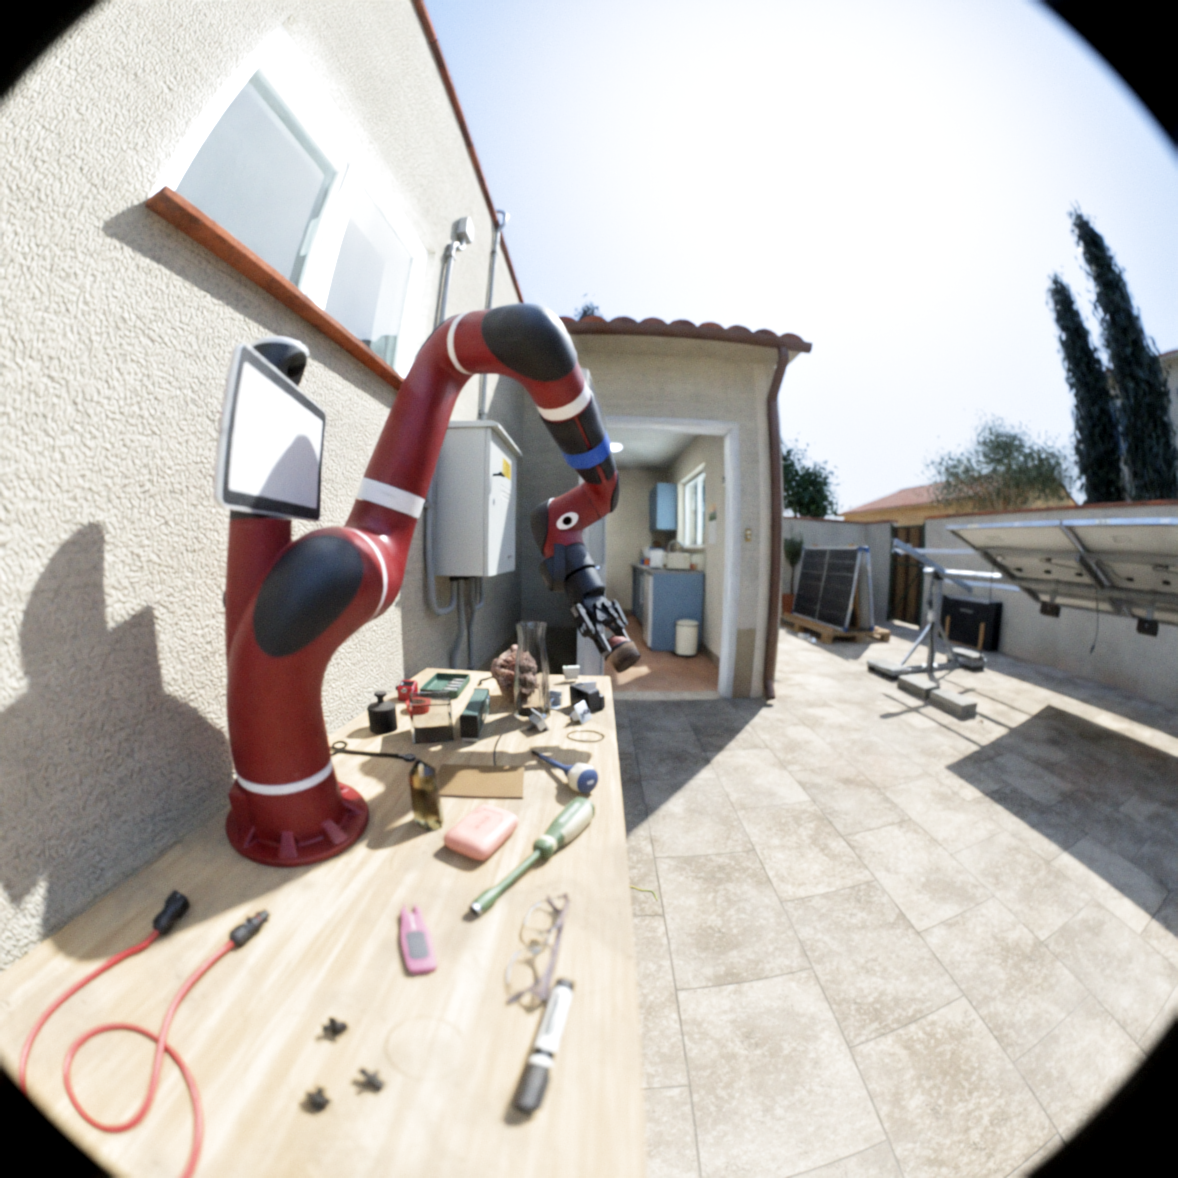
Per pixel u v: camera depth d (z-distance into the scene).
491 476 1.384
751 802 1.672
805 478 8.395
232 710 0.360
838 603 5.139
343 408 0.801
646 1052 0.571
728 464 3.037
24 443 0.156
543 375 0.549
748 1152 0.247
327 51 0.300
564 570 0.828
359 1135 0.085
